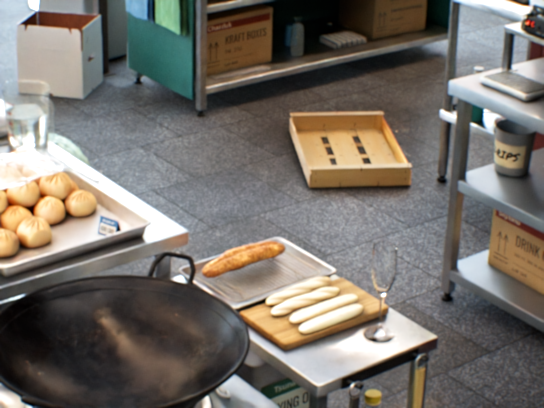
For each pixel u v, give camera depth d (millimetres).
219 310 2861
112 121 5748
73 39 5881
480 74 4109
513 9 4642
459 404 3792
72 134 5606
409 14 6526
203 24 5635
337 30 6567
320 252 4655
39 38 5921
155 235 3179
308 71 6388
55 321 2890
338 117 5671
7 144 3688
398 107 5971
